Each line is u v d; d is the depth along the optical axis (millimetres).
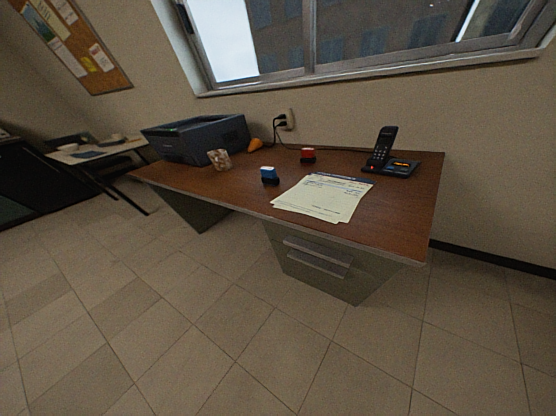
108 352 841
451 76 529
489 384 623
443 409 590
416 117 644
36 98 1975
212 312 935
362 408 612
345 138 831
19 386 776
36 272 1323
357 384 660
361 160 706
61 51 1377
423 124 649
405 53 625
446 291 884
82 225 1777
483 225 832
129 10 860
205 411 650
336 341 773
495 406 583
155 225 1631
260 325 858
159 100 1278
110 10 910
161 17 826
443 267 986
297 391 664
